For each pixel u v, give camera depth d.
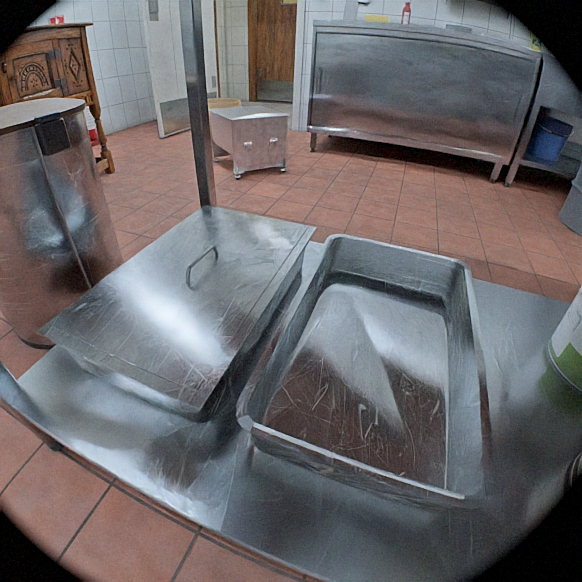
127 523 0.509
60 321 0.493
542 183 2.093
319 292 0.721
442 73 1.725
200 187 0.914
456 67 1.676
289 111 3.807
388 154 2.386
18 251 0.624
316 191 1.735
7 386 0.467
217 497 0.393
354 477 0.376
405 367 0.566
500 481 0.401
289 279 0.710
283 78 4.164
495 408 0.497
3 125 0.491
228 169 1.996
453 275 0.688
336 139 2.702
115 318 0.504
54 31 1.214
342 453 0.443
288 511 0.382
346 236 0.746
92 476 0.570
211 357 0.448
